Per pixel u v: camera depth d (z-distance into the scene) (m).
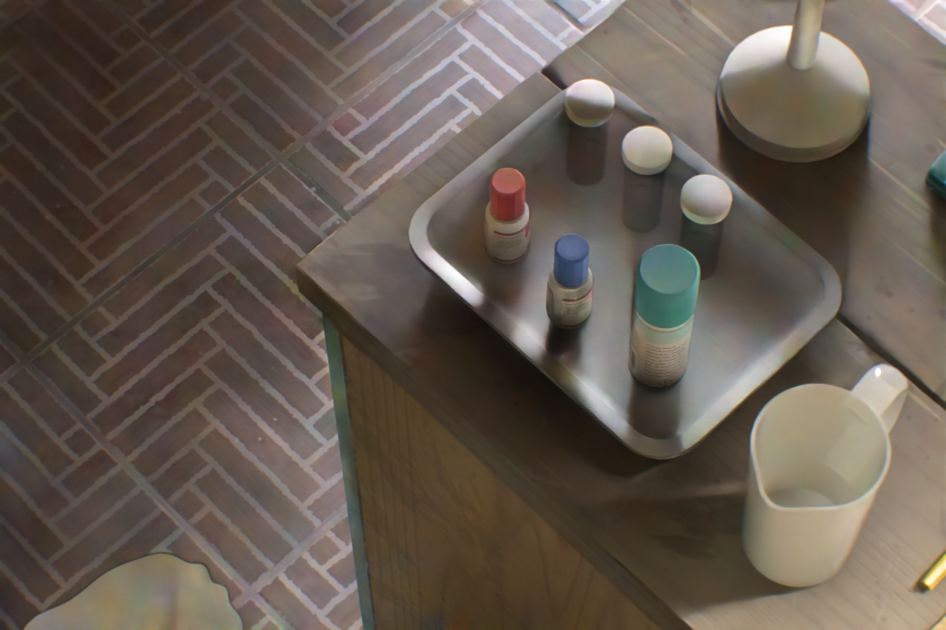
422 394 1.310
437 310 1.321
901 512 1.254
